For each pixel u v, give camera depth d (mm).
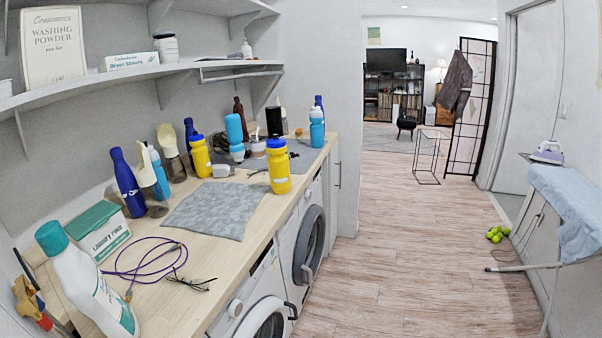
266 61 1145
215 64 784
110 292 263
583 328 325
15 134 308
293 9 1195
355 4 1067
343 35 1170
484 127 2063
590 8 360
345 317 1103
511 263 1158
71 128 499
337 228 1761
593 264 437
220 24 1132
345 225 1720
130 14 617
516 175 1851
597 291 342
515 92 1581
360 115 1336
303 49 1287
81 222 422
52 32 283
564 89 788
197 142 845
